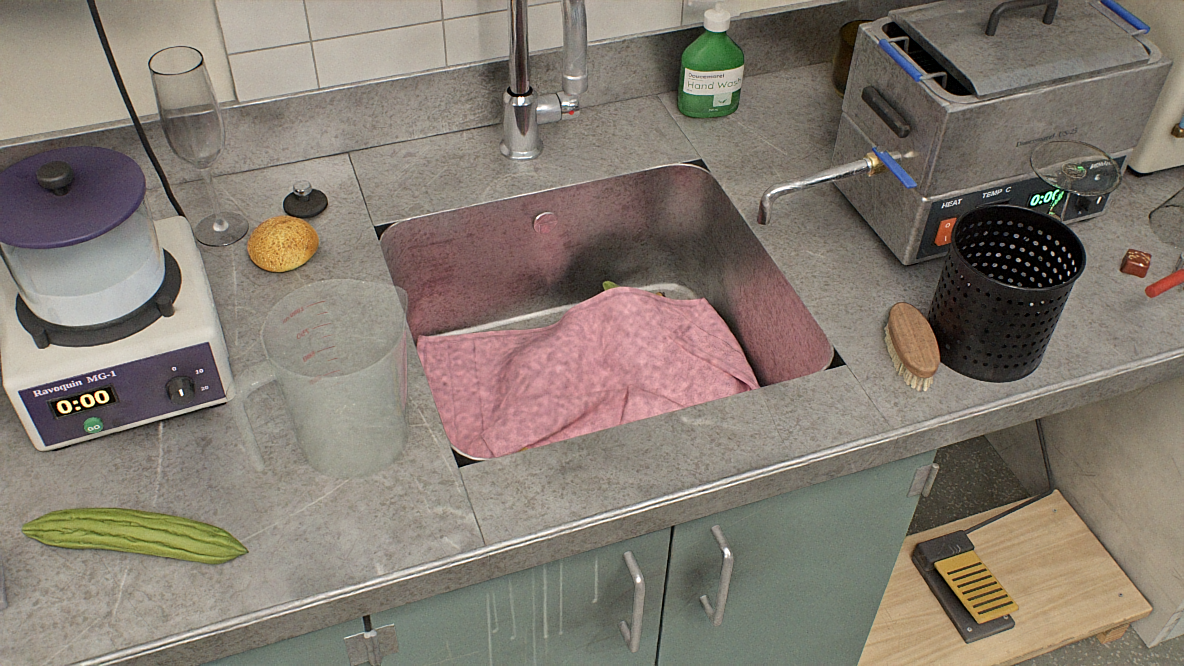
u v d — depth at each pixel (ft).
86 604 3.060
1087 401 3.800
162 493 3.322
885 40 3.791
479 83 4.495
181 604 3.067
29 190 3.154
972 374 3.704
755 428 3.546
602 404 4.298
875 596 4.502
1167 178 4.501
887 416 3.593
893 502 4.022
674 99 4.813
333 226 4.183
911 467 3.896
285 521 3.263
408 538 3.231
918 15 3.876
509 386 4.345
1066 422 6.573
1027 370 3.703
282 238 3.957
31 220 3.065
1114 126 3.925
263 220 4.198
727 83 4.605
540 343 4.444
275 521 3.262
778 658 4.584
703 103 4.653
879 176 4.042
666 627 4.072
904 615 6.082
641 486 3.379
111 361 3.243
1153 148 4.344
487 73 4.477
